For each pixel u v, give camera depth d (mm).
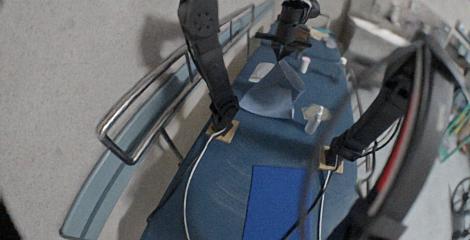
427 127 93
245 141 511
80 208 187
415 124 88
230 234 309
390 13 1265
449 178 793
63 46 156
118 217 338
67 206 158
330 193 385
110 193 301
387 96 202
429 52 94
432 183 859
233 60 1105
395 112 200
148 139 349
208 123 557
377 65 102
